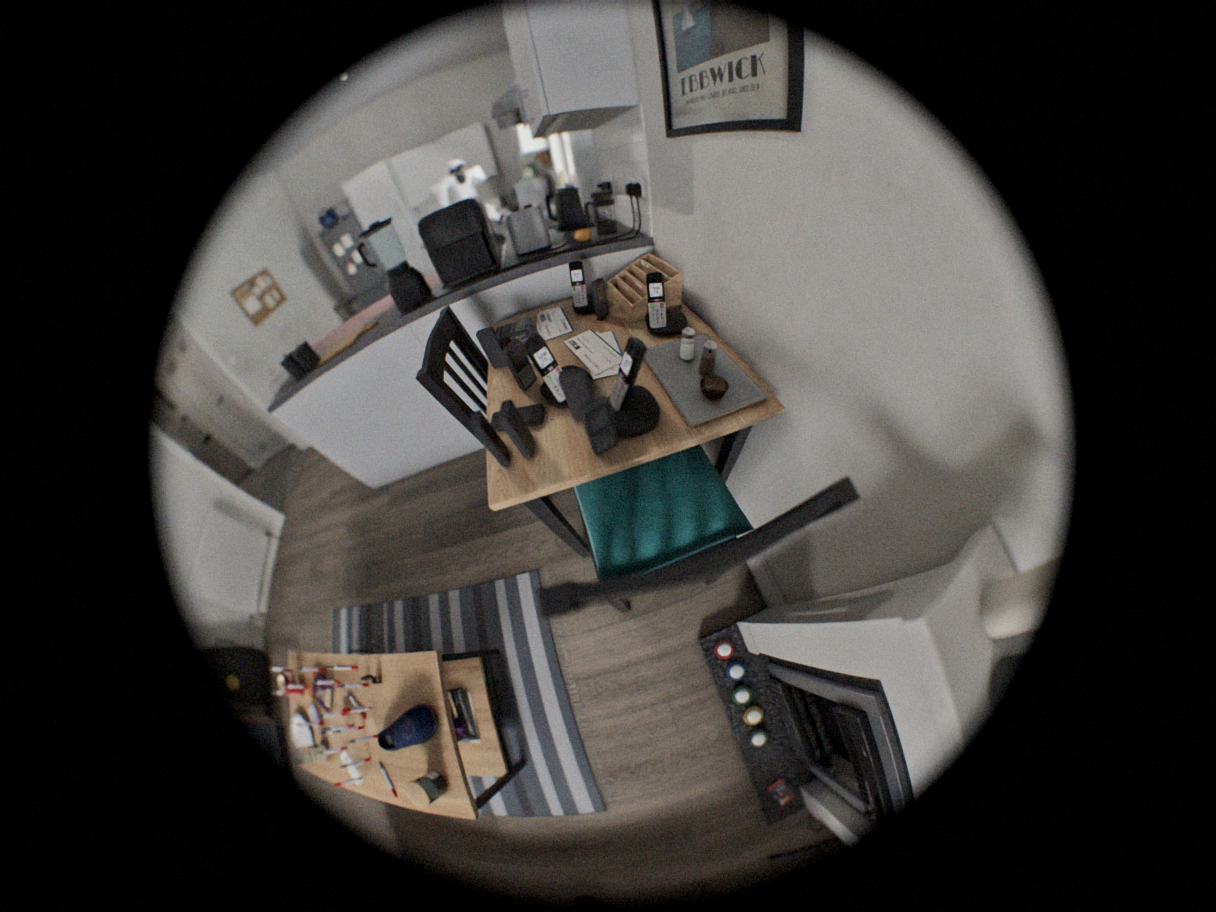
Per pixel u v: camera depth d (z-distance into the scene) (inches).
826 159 8.76
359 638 37.90
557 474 21.47
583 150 43.97
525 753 27.07
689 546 24.20
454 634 39.08
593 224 40.04
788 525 10.41
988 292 4.50
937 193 4.42
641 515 25.03
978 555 5.76
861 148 6.40
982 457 6.95
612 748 27.38
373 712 18.81
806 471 23.25
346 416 41.73
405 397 44.63
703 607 38.38
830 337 15.87
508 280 35.78
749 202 16.77
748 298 23.16
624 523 24.93
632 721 29.70
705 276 28.51
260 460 78.77
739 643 32.79
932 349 8.71
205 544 25.10
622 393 21.60
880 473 14.65
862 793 7.33
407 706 19.95
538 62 13.17
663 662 34.47
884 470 14.25
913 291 8.53
